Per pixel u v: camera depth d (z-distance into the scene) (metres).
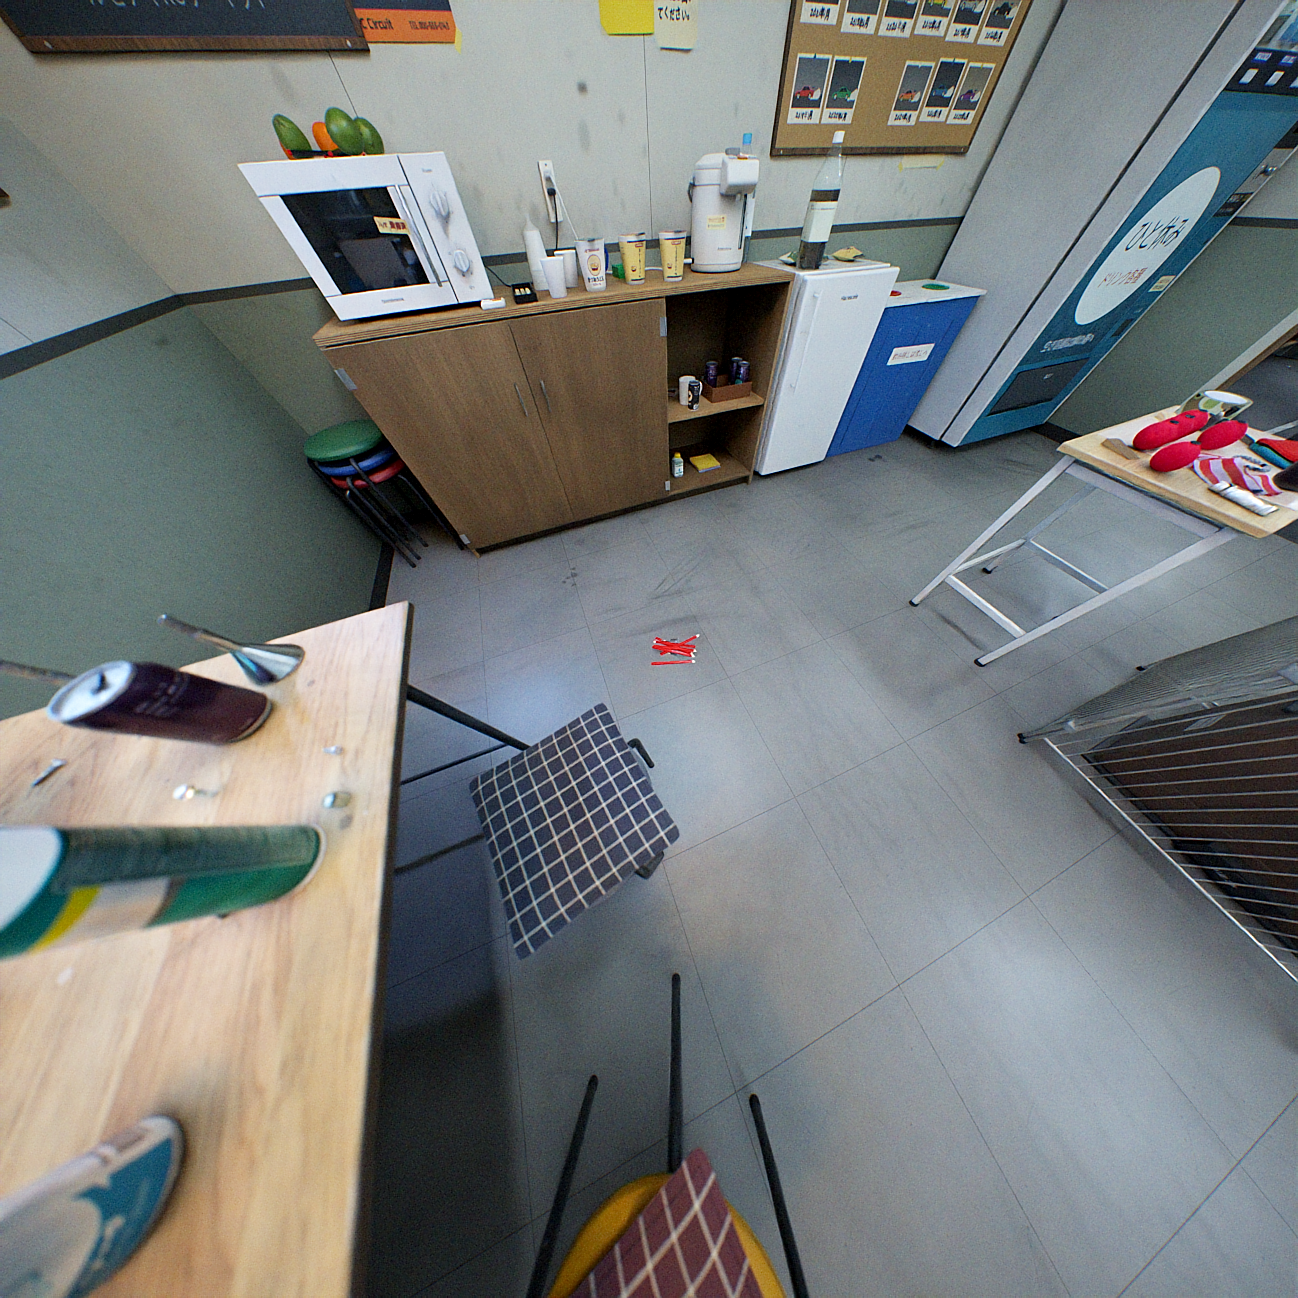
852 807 0.890
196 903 0.195
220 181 0.804
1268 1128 0.561
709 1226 0.290
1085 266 1.210
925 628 1.221
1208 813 0.747
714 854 0.841
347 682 0.364
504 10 0.767
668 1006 0.685
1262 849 0.689
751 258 1.340
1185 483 0.631
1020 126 1.232
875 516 1.615
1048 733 0.896
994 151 1.332
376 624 0.412
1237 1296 0.475
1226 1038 0.623
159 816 0.289
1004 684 1.080
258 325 1.008
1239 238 1.297
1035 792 0.891
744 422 1.633
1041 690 1.063
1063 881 0.777
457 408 1.034
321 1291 0.157
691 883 0.807
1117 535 1.487
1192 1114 0.574
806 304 1.170
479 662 1.201
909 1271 0.501
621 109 0.941
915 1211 0.531
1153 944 0.706
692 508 1.695
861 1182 0.550
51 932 0.148
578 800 0.502
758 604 1.313
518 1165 0.572
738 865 0.825
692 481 1.706
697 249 1.083
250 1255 0.163
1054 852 0.811
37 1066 0.203
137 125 0.715
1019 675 1.097
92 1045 0.208
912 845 0.834
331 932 0.239
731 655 1.182
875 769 0.944
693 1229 0.288
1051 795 0.885
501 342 0.946
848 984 0.693
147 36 0.648
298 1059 0.203
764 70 0.974
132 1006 0.218
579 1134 0.512
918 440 2.052
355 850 0.270
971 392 1.684
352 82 0.769
